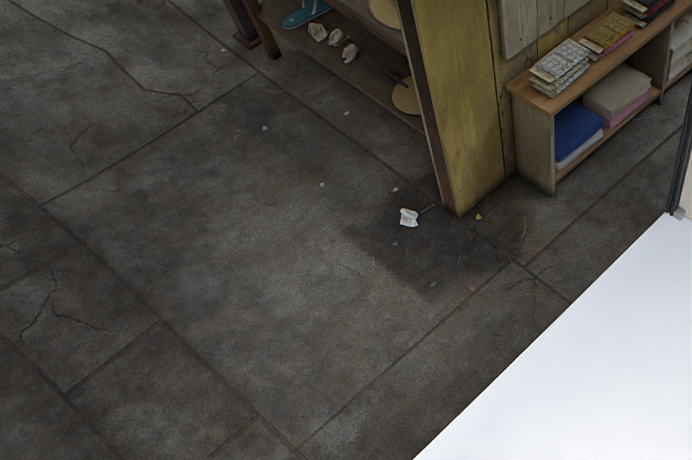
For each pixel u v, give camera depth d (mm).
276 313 2339
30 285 2382
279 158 2622
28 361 2266
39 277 2396
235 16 2779
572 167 2514
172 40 2877
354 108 2727
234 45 2876
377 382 2234
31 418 2181
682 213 1348
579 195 2548
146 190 2560
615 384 1218
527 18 2040
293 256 2435
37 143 2634
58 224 2493
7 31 2828
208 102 2744
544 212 2516
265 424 2176
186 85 2780
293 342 2294
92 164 2605
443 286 2386
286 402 2205
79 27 2871
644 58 2598
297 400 2208
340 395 2216
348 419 2181
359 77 2519
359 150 2637
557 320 1271
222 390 2221
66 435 2158
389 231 2480
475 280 2396
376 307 2350
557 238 2473
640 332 1261
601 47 2209
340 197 2543
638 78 2577
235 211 2518
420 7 1734
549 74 2120
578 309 1281
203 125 2694
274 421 2178
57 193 2546
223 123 2699
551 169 2407
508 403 1202
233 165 2609
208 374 2244
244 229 2484
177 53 2849
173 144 2653
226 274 2405
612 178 2581
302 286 2384
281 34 2627
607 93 2537
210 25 2919
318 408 2197
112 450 2139
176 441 2149
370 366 2258
